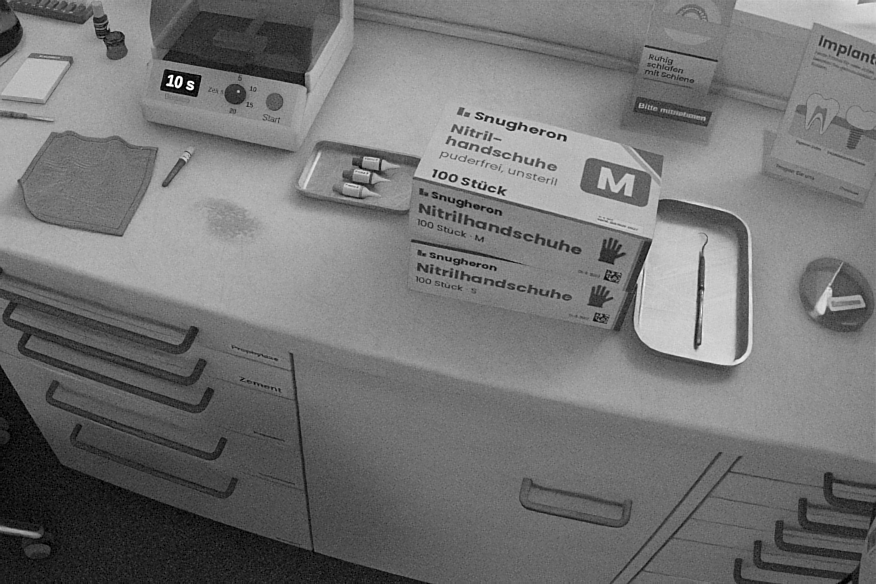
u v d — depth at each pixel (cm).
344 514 119.7
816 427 73.5
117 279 88.4
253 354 93.1
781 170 97.0
